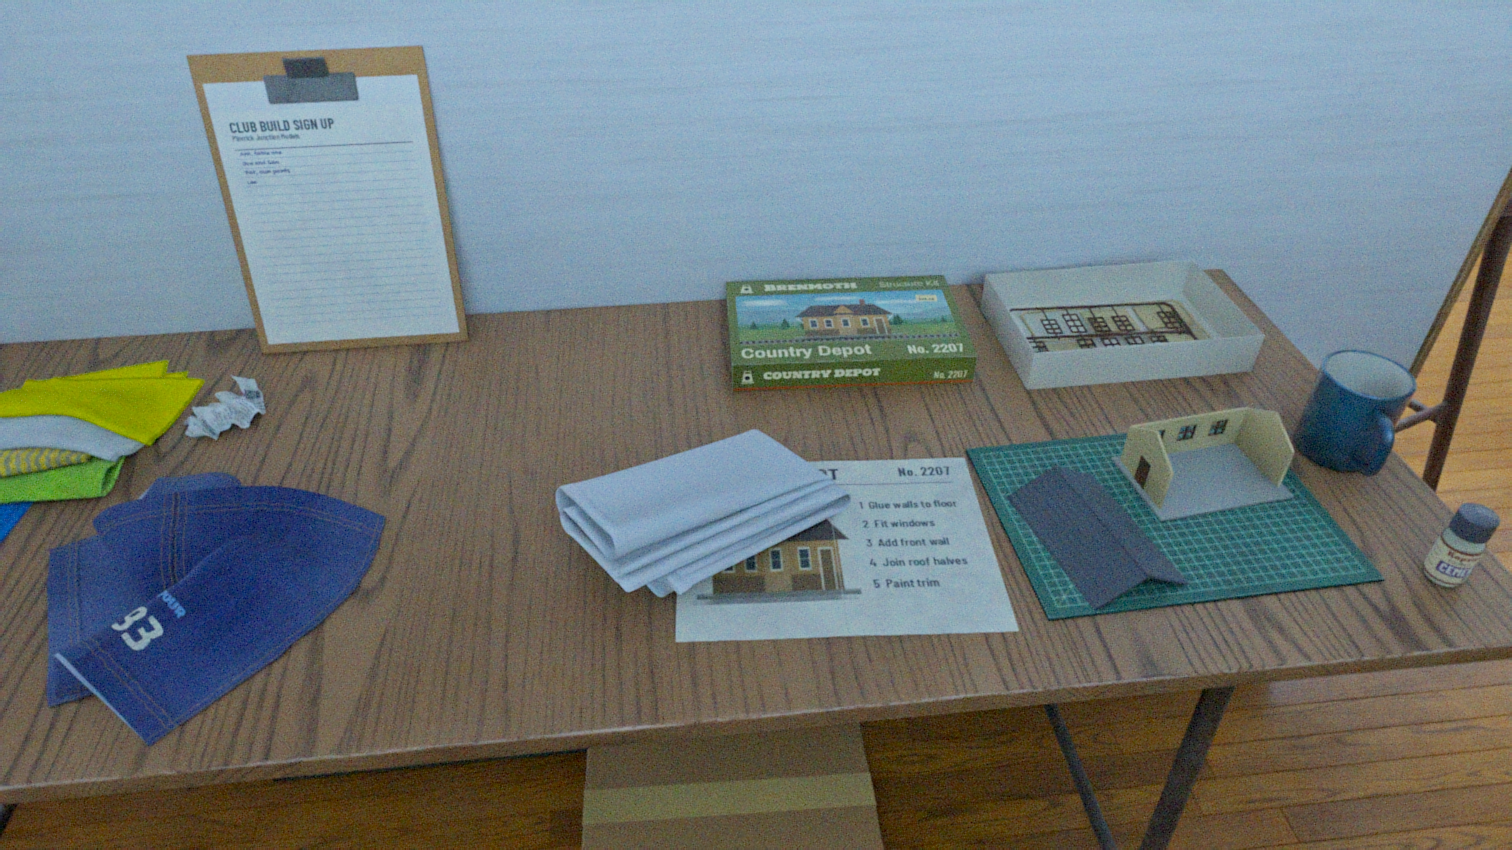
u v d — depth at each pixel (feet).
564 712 2.477
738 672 2.569
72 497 3.056
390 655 2.617
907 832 4.870
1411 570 2.832
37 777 2.345
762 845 4.104
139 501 2.860
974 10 3.441
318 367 3.636
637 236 3.840
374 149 3.430
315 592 2.754
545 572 2.844
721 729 2.482
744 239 3.898
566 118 3.524
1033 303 3.935
